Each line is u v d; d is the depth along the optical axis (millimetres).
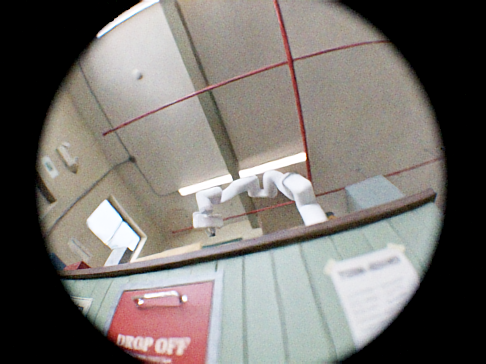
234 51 2231
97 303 600
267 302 460
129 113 2617
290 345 359
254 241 612
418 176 3301
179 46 1936
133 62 2244
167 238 4069
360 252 485
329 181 3333
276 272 524
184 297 537
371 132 2825
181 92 2491
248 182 1112
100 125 2691
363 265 450
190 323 466
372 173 3251
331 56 2249
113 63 2226
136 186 3331
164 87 2445
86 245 2197
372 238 504
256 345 380
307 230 579
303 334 370
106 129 2732
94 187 2588
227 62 2301
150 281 629
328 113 2671
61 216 1941
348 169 3200
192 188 3259
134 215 3283
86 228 2275
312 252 539
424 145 2929
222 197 1142
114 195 2945
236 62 2303
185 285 577
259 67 2340
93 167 2655
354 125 2766
